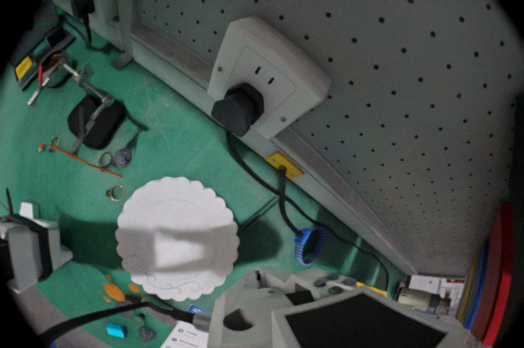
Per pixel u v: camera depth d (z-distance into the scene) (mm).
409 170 141
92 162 127
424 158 118
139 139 166
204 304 165
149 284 125
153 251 144
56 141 93
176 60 142
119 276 120
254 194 233
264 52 87
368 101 112
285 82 102
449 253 216
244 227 216
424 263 339
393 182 170
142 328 110
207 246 177
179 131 195
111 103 96
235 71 110
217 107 115
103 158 137
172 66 151
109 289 107
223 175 216
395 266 446
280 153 206
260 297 60
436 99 73
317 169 212
